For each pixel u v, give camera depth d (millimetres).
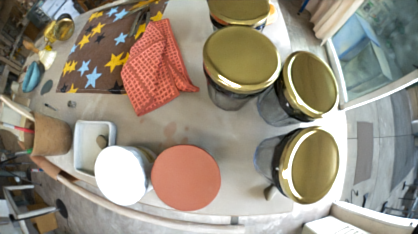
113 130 224
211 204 207
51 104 259
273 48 137
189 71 258
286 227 865
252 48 138
